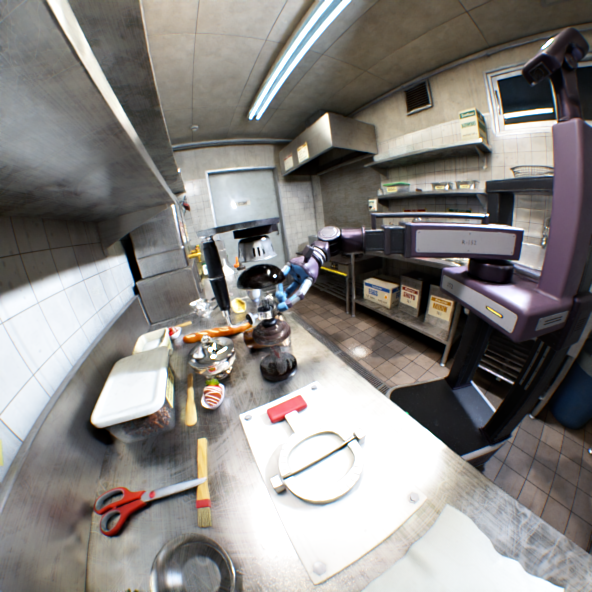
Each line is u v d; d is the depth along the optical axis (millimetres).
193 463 244
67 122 79
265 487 212
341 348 1704
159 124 507
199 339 597
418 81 996
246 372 454
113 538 107
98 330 406
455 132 1010
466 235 396
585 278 215
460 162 1092
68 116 74
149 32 414
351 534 134
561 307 241
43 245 237
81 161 146
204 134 1901
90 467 181
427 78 938
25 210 162
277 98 1437
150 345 536
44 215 223
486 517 102
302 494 176
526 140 602
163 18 364
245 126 1936
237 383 421
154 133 554
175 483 209
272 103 1518
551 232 246
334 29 624
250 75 1043
